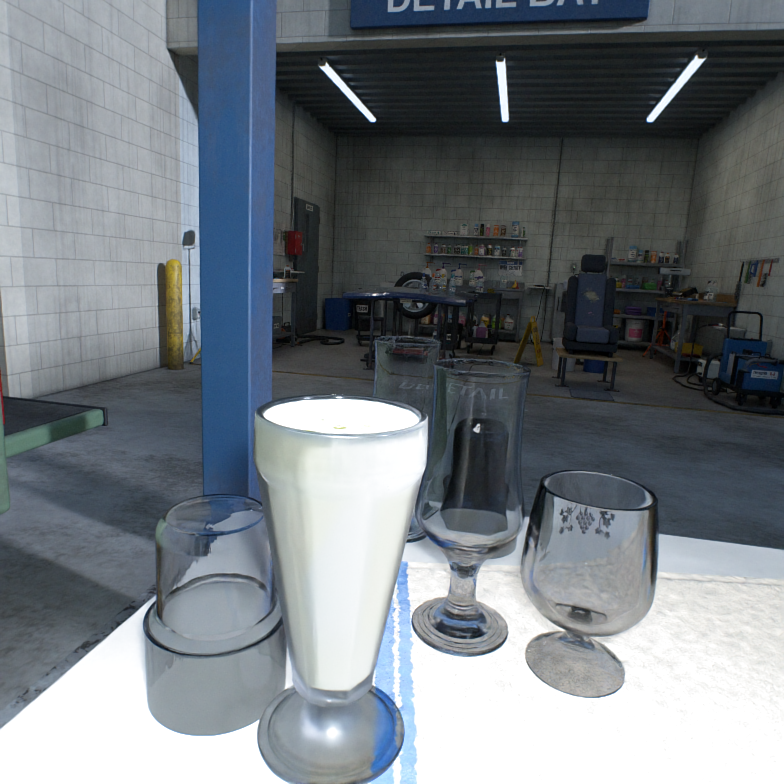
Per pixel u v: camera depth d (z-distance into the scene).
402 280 8.315
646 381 6.405
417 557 0.535
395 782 0.290
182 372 5.512
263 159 1.211
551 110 8.014
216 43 1.128
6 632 1.568
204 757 0.304
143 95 5.071
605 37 4.614
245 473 1.293
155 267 5.482
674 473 3.241
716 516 2.648
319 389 5.049
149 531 2.213
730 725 0.339
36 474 2.730
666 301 7.762
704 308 6.976
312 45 5.108
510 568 0.515
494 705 0.347
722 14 4.334
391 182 10.166
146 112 5.134
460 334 8.374
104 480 2.702
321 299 10.252
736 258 7.011
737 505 2.798
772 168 6.189
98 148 4.602
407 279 8.298
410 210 10.185
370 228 10.397
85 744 0.307
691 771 0.305
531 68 6.525
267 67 1.188
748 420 4.697
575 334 5.719
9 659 1.463
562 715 0.342
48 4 3.988
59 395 4.331
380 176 10.188
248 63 1.122
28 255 4.040
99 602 1.733
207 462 1.309
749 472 3.326
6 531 2.147
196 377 5.302
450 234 9.917
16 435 1.498
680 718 0.343
